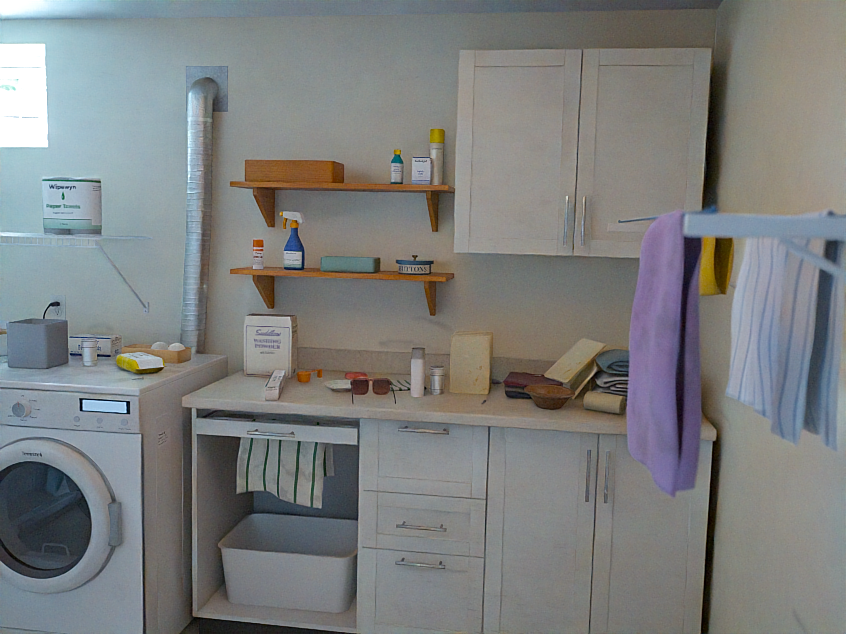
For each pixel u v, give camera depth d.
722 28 2.814
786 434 1.133
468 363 2.895
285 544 3.250
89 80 3.341
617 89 2.722
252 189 3.278
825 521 1.578
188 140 3.193
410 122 3.148
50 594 2.692
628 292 3.083
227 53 3.236
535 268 3.129
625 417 2.594
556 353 3.150
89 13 3.229
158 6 3.092
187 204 3.222
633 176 2.743
